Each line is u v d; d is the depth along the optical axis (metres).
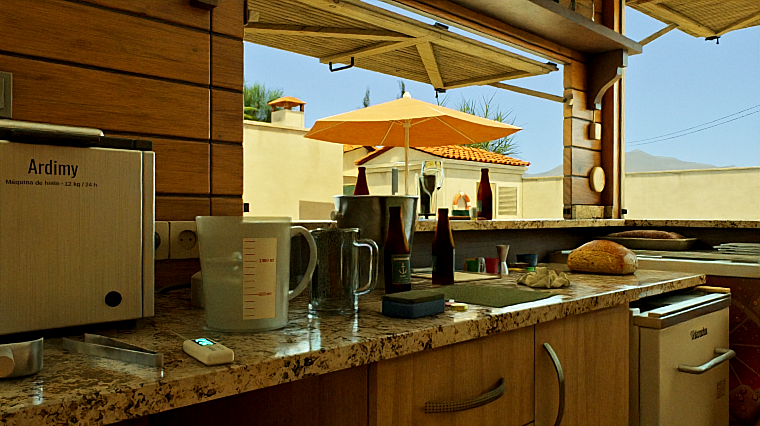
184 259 1.328
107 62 1.211
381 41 2.190
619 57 2.529
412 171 16.031
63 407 0.516
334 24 1.996
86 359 0.660
